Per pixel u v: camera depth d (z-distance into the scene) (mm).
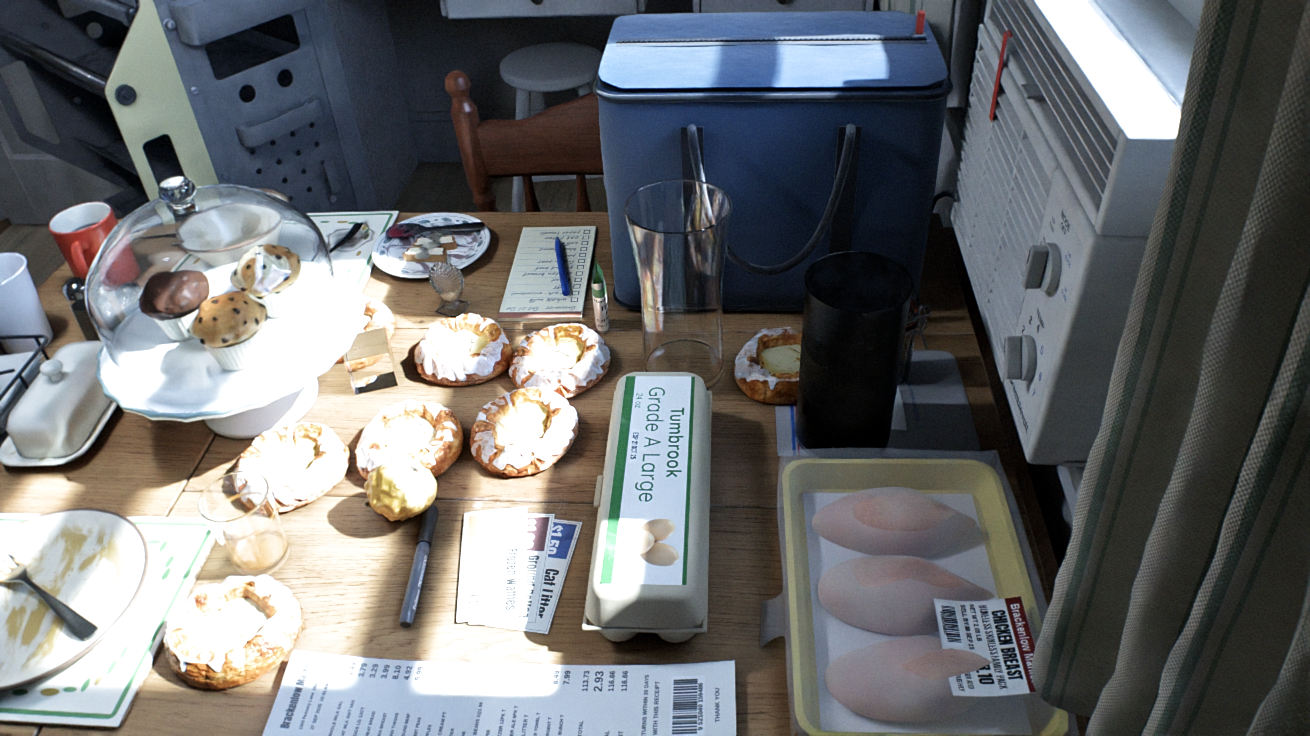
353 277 1282
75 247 1225
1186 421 448
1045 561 907
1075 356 712
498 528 932
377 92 2787
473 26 2880
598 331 1175
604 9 2339
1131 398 452
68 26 2049
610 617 796
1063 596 554
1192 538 419
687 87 1011
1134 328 432
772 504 946
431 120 3080
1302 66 292
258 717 785
